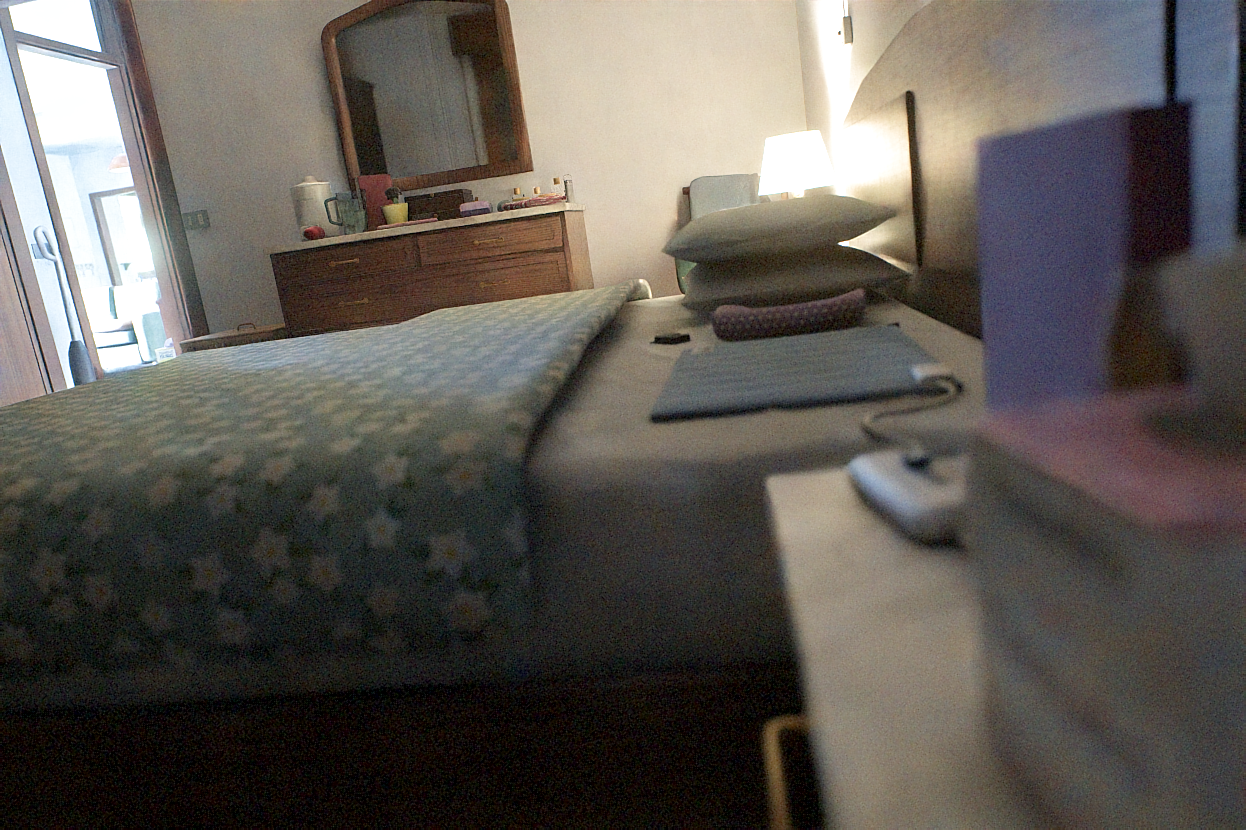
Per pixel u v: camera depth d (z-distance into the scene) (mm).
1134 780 208
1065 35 793
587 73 3403
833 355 1021
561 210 3034
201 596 738
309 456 764
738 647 761
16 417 1499
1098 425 255
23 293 3921
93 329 8156
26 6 5522
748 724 735
